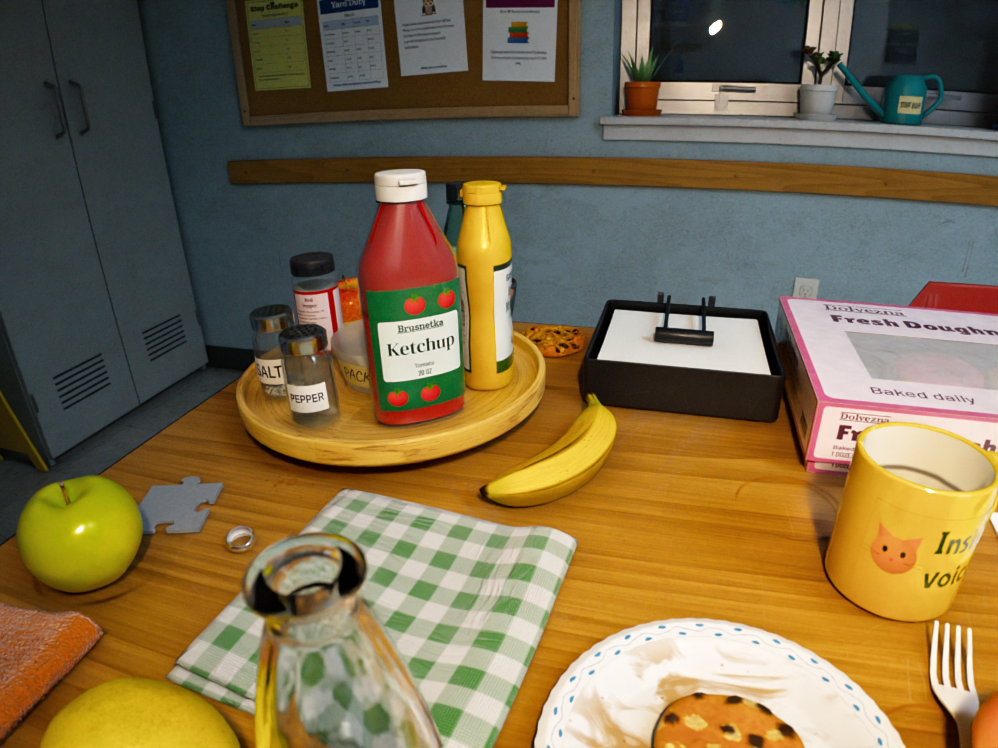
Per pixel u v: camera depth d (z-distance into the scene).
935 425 0.457
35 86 1.676
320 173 2.070
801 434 0.524
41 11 1.649
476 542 0.435
